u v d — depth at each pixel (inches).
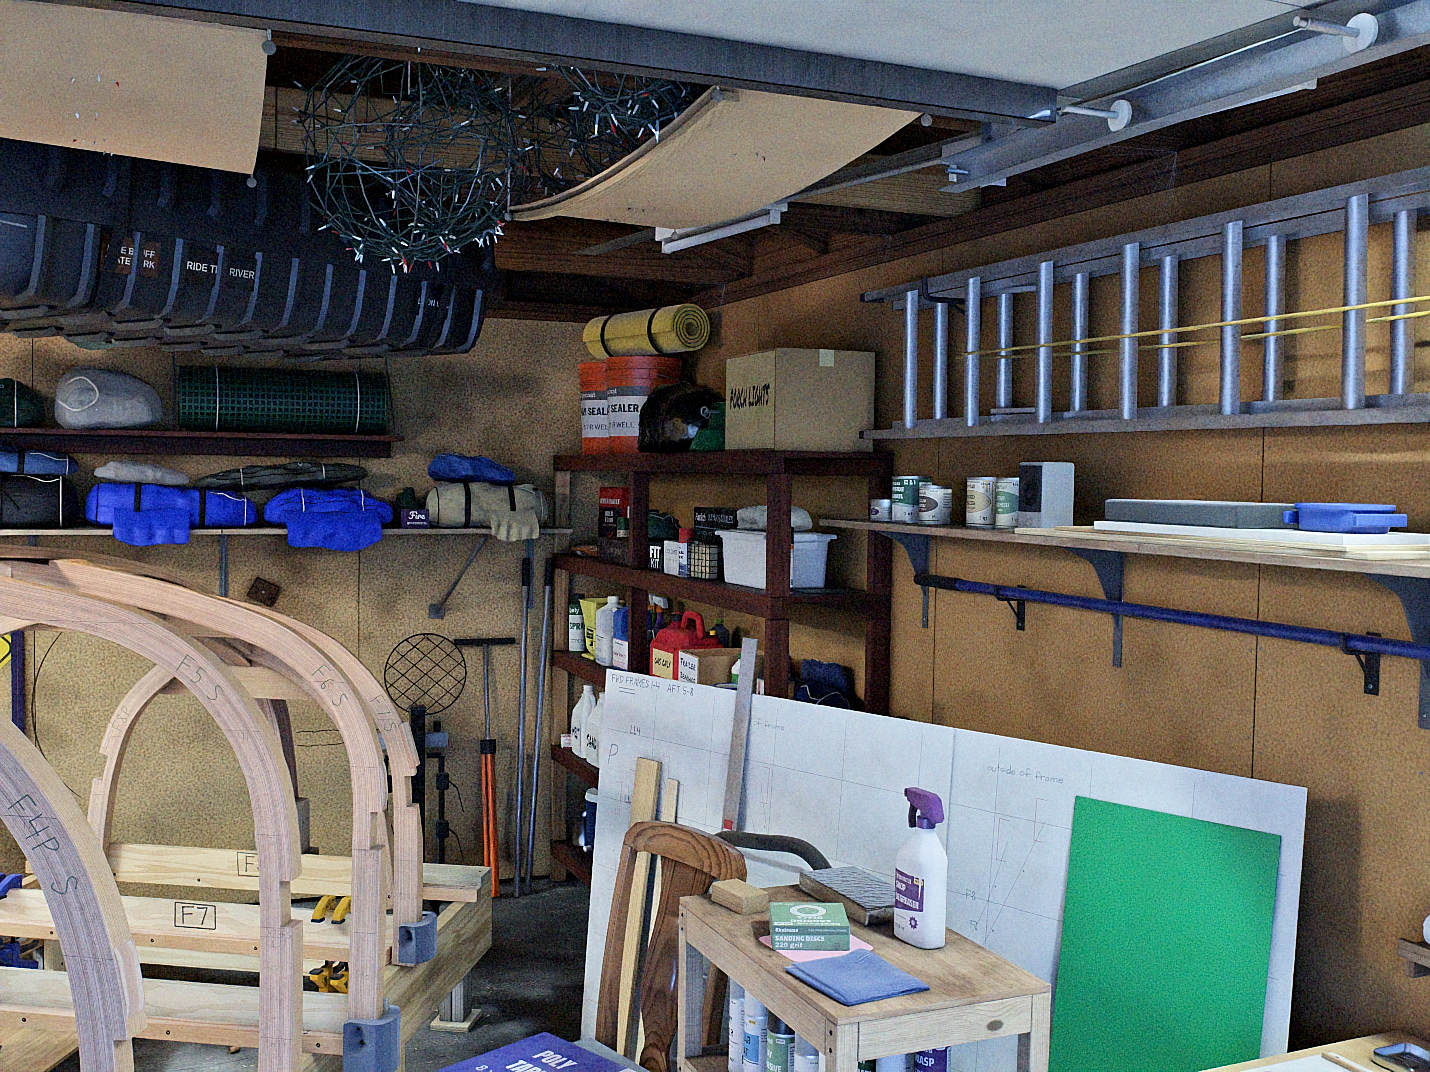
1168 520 106.21
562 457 232.12
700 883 118.90
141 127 81.07
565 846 235.44
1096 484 129.66
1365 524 92.19
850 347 173.30
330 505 210.76
